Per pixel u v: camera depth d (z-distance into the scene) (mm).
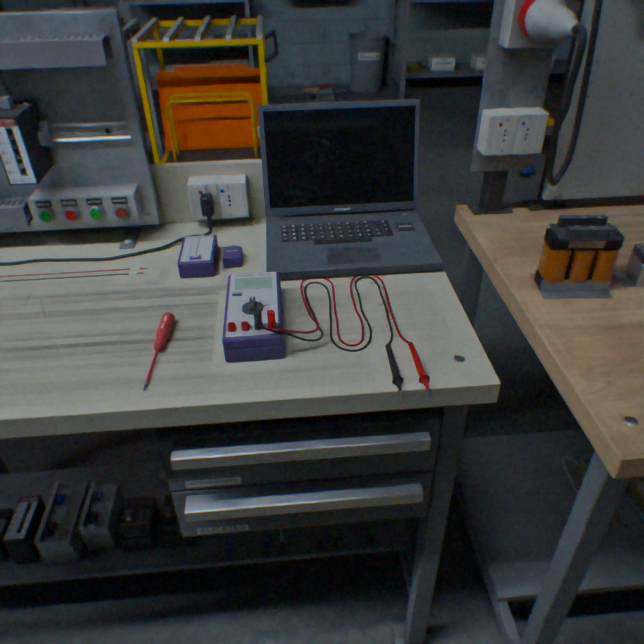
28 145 994
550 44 1026
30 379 836
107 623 1435
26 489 1544
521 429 1948
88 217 1118
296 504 932
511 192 3566
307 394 802
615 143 1187
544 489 1521
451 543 1602
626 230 1193
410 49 5668
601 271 972
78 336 919
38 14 958
